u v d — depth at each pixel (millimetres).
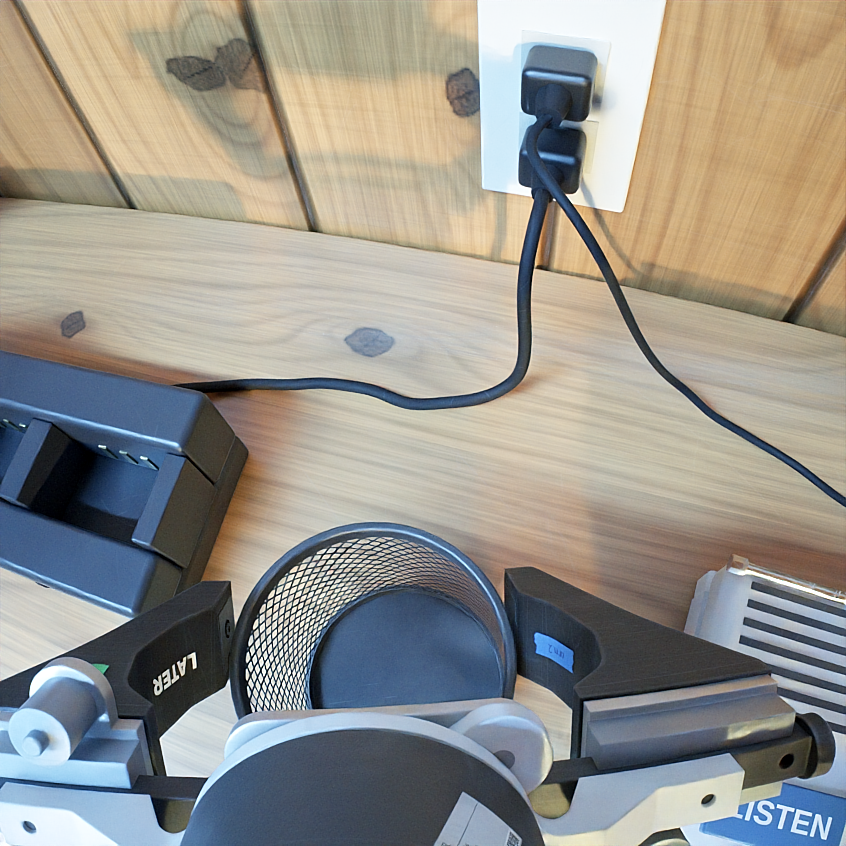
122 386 268
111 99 325
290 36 263
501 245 349
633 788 98
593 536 282
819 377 305
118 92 319
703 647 132
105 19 274
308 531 296
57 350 361
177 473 253
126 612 238
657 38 212
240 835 66
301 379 327
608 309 335
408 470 305
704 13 200
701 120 241
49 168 398
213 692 168
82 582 244
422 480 302
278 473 311
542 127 220
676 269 322
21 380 276
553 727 247
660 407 307
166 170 371
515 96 256
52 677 106
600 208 297
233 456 298
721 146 248
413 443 311
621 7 205
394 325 343
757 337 319
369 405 323
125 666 132
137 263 385
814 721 107
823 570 262
